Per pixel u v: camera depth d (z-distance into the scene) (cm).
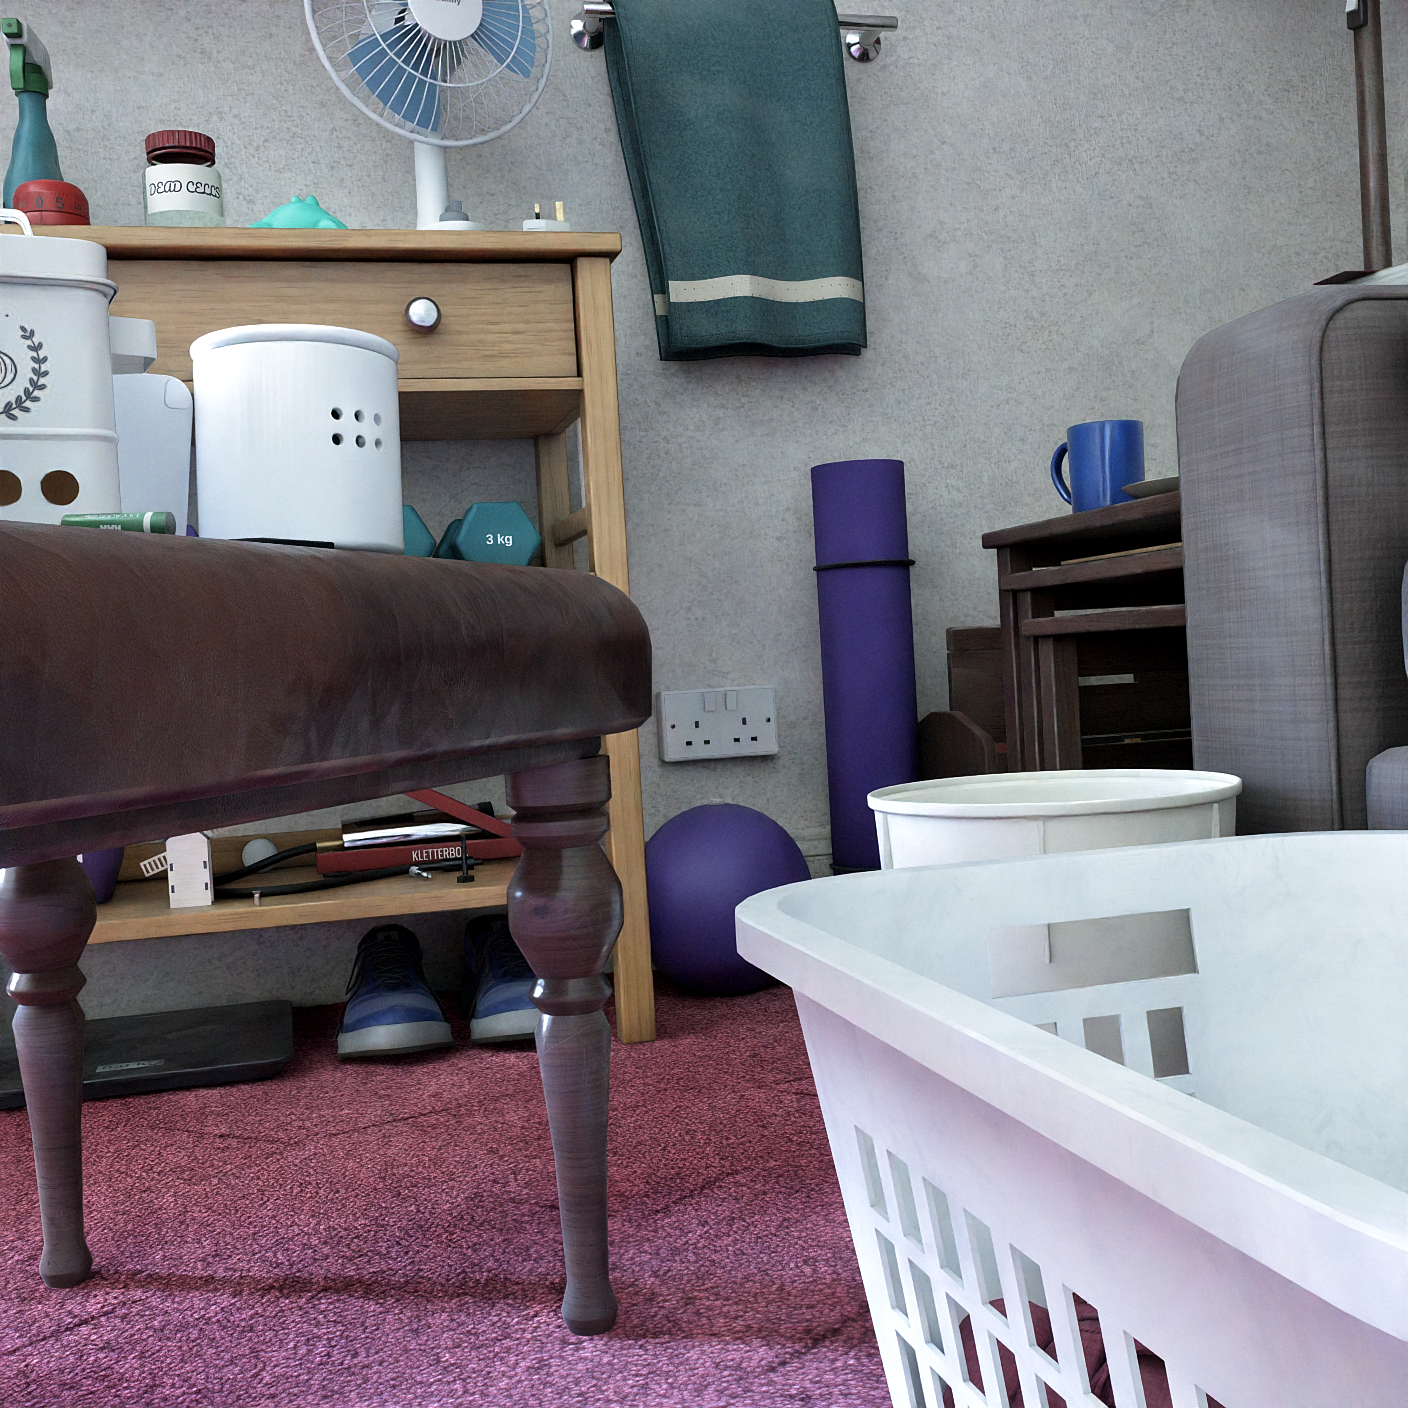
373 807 188.7
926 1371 59.4
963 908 76.0
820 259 191.7
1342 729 102.9
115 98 180.6
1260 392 105.9
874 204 203.9
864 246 203.6
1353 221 222.0
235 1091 150.1
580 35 193.0
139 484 82.3
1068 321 211.0
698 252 188.9
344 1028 160.1
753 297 188.7
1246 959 79.3
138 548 52.1
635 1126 131.0
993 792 116.9
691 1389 82.9
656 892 175.7
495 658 71.8
